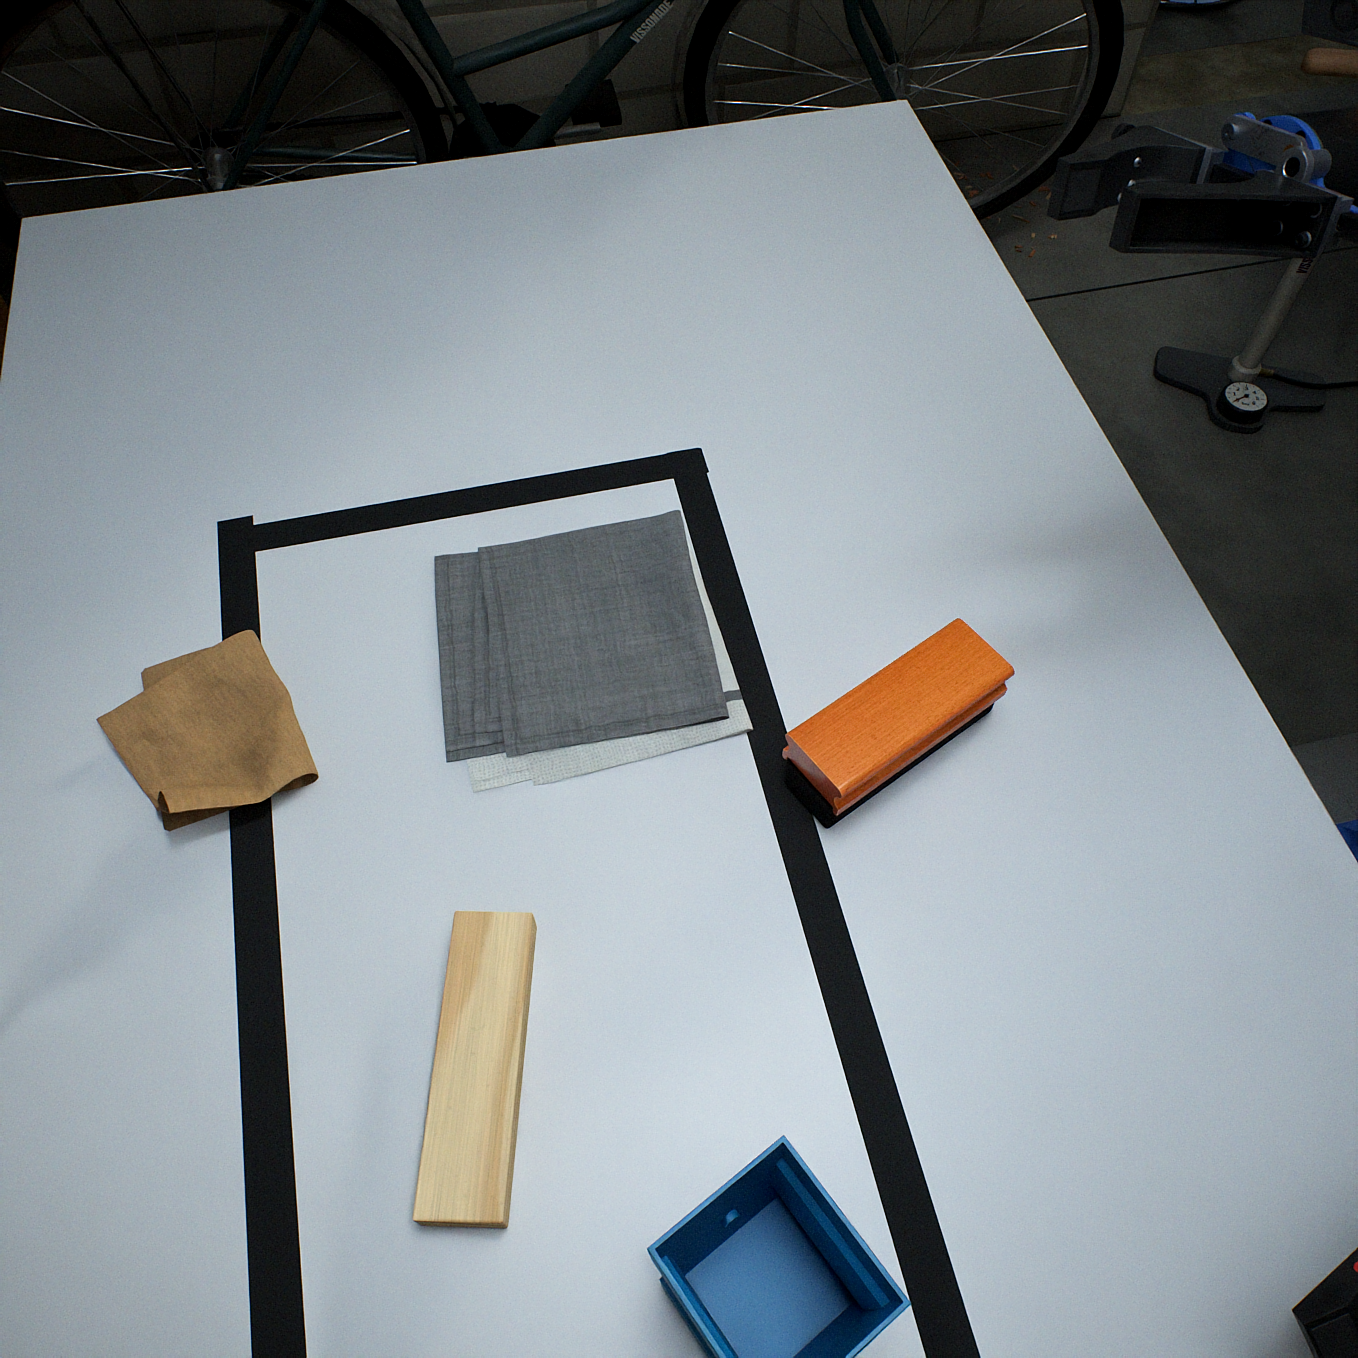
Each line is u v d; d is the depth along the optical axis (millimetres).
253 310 950
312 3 1487
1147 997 638
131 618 779
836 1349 481
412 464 856
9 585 795
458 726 728
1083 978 643
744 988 641
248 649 746
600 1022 630
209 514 830
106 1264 566
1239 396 1872
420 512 830
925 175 1049
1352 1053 621
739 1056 620
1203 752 722
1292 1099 608
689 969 646
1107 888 673
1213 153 536
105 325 940
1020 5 2126
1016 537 817
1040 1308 555
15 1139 598
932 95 2241
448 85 1644
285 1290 560
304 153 1750
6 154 1930
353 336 932
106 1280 562
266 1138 598
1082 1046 623
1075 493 839
